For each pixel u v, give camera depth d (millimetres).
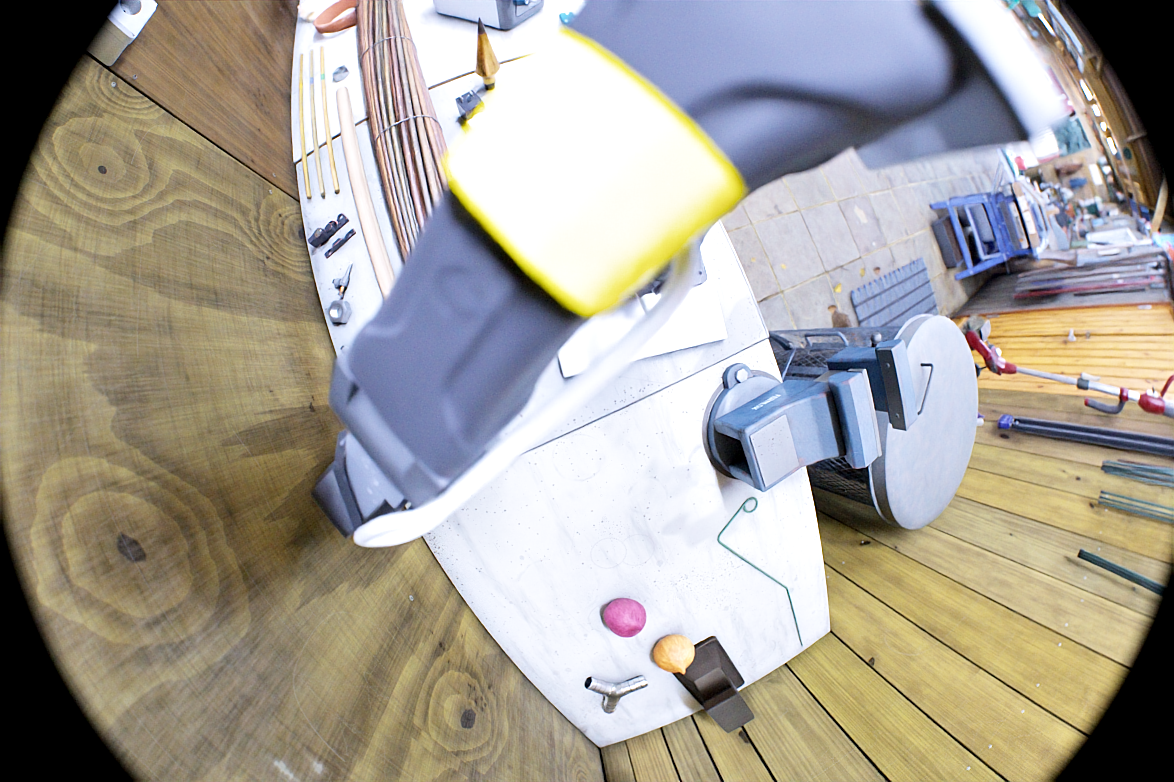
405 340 89
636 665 490
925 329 528
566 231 55
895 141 58
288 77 330
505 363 82
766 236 1480
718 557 495
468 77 406
